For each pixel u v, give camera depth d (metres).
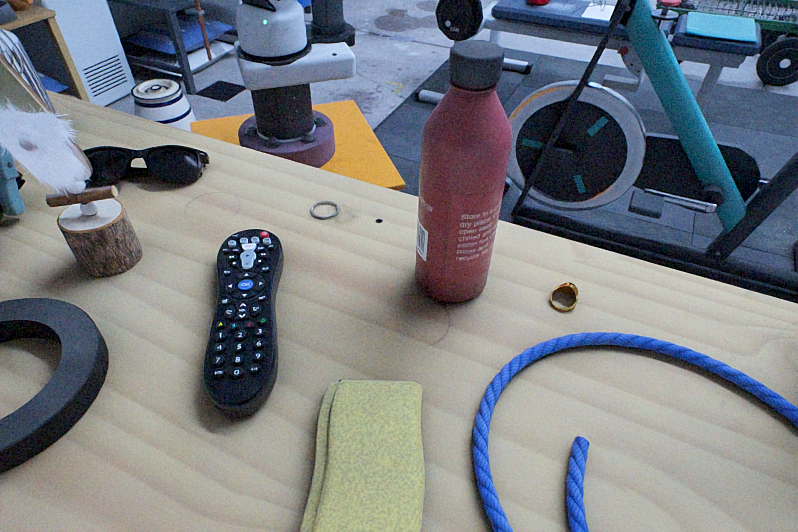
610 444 0.368
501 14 2.481
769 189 1.549
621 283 0.485
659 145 1.684
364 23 3.621
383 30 3.526
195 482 0.346
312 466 0.354
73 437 0.369
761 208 1.582
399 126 2.550
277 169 0.621
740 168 1.623
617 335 0.426
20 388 0.398
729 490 0.346
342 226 0.544
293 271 0.493
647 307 0.463
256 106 0.879
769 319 0.455
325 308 0.459
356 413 0.356
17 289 0.473
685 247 1.795
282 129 0.890
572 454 0.354
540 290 0.478
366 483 0.324
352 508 0.313
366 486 0.323
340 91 2.841
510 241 0.528
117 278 0.484
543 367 0.415
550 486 0.346
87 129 0.685
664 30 2.247
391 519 0.308
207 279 0.484
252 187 0.594
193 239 0.526
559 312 0.458
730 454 0.364
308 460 0.357
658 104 2.736
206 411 0.384
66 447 0.363
